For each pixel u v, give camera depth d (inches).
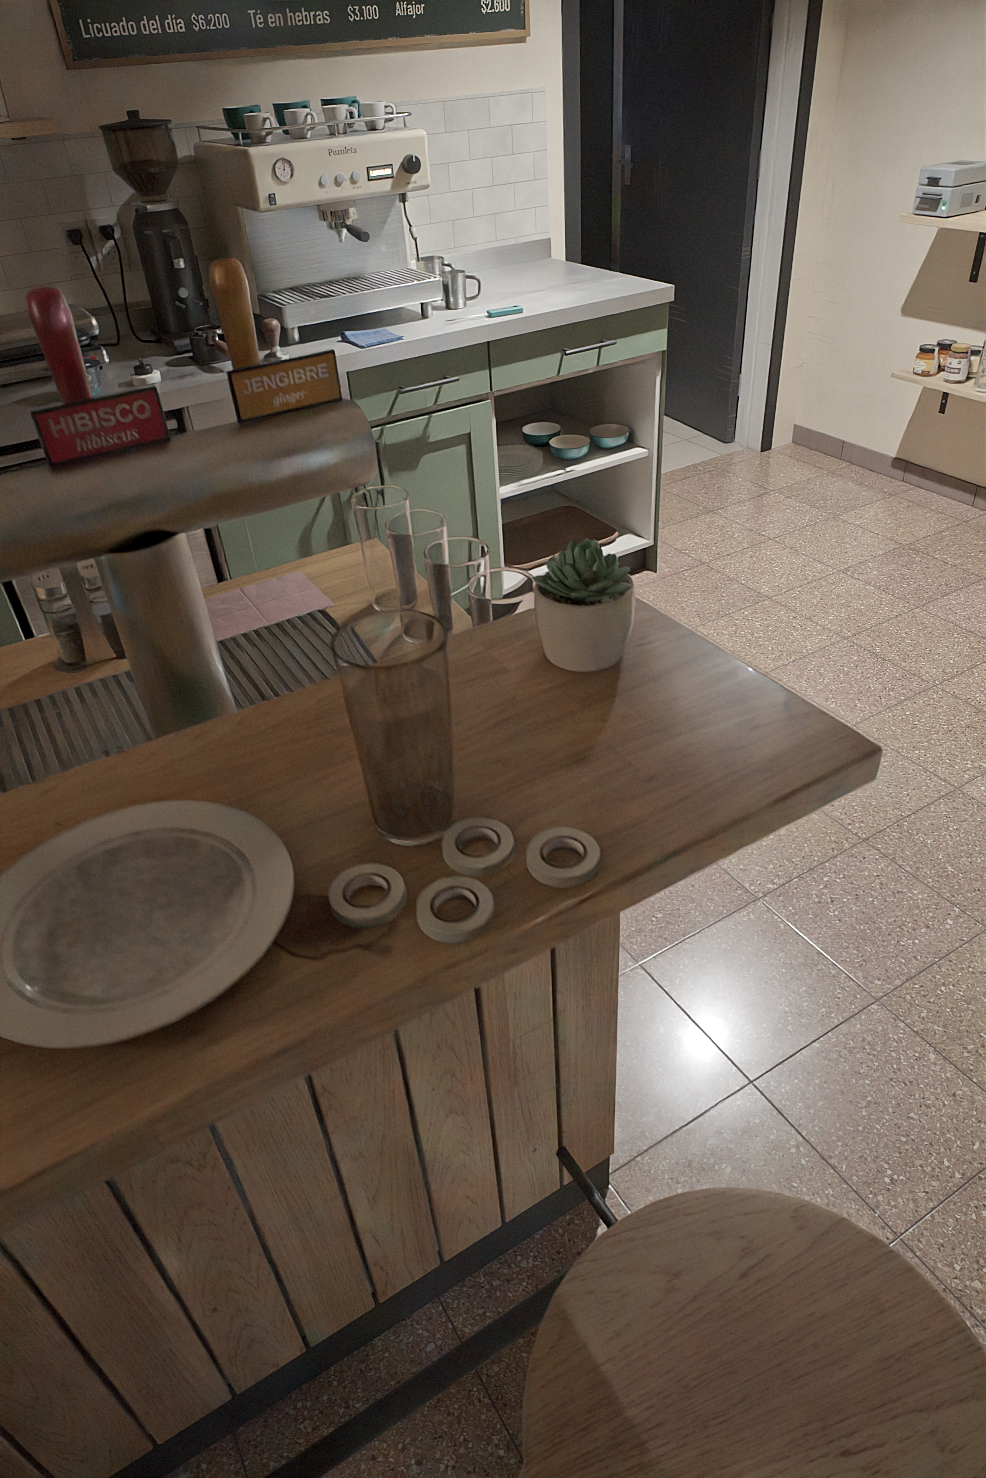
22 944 22.27
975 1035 66.28
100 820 25.35
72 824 26.30
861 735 27.39
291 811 26.18
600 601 30.45
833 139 135.20
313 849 24.87
